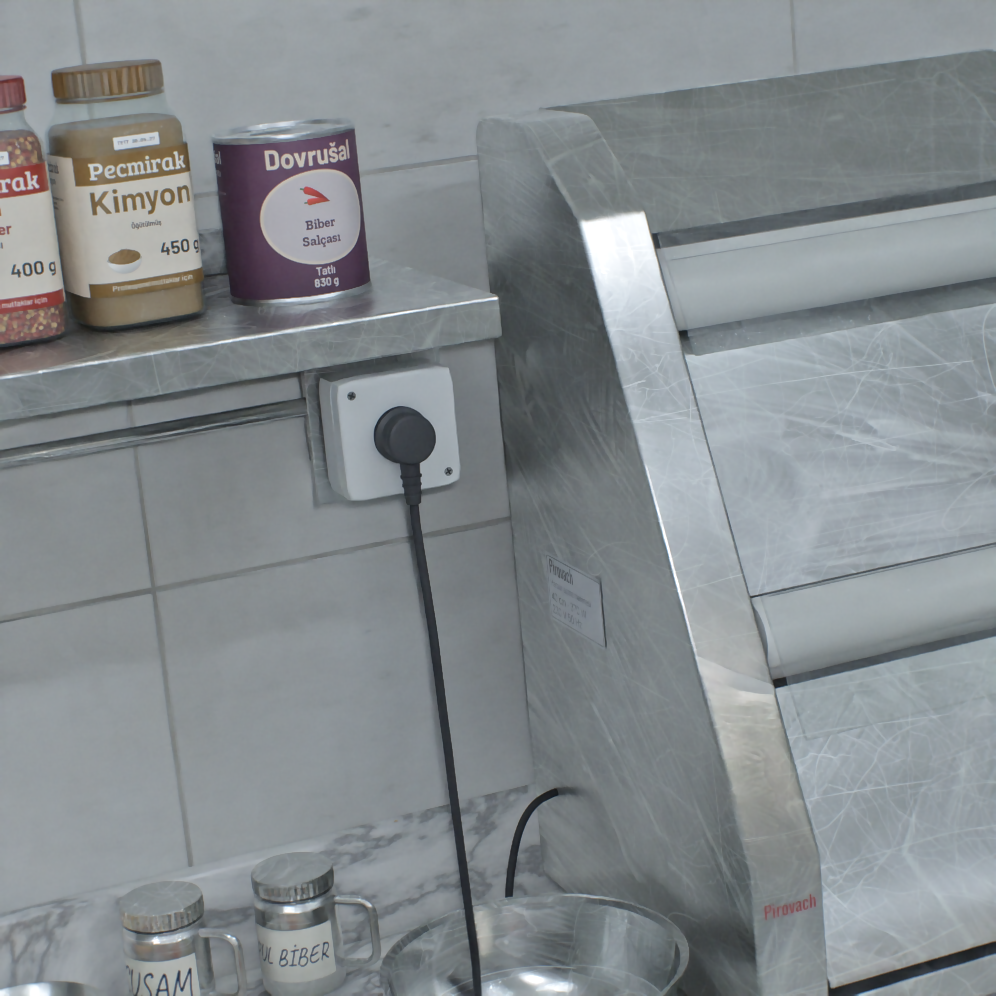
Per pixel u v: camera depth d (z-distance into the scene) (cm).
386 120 184.1
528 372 179.1
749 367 175.2
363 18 181.7
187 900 180.1
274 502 186.8
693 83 193.7
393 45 183.1
